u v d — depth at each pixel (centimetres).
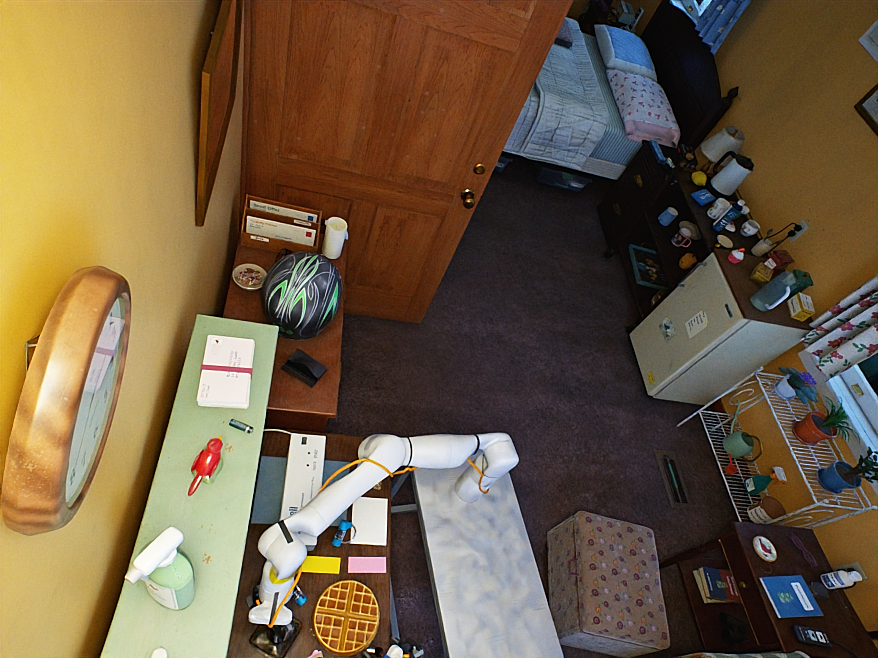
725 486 327.4
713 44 392.6
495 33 191.8
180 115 101.5
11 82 45.7
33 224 50.5
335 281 185.1
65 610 79.8
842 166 304.9
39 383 47.0
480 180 240.4
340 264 220.3
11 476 47.7
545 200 432.0
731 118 383.4
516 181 433.8
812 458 294.7
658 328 341.1
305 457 168.8
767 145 351.5
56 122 52.9
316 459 169.5
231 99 156.3
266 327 134.0
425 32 189.9
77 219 59.9
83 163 59.7
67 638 84.1
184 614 97.6
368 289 292.5
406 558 245.4
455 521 180.5
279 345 190.9
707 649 247.1
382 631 155.9
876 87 297.4
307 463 168.0
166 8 85.9
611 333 370.6
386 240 264.7
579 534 236.8
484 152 229.2
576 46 444.3
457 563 173.3
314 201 242.8
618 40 448.9
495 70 202.3
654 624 222.3
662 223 373.3
